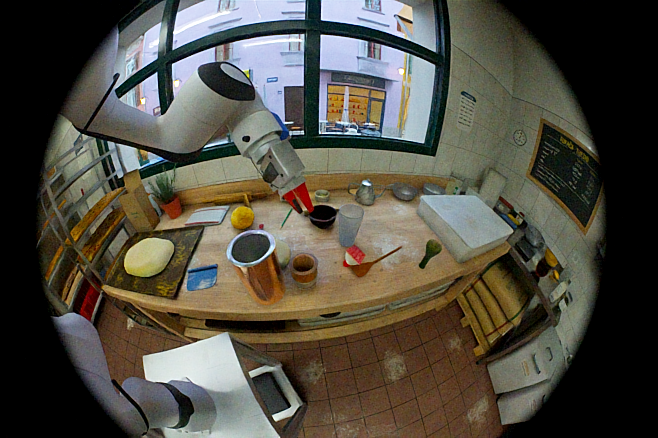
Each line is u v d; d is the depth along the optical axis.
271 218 0.776
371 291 0.493
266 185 0.917
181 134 0.163
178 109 0.137
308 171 0.937
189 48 0.343
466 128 0.820
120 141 0.093
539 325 0.345
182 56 0.370
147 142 0.135
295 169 0.245
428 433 0.363
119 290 0.348
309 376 0.869
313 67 0.582
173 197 0.780
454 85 0.622
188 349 0.309
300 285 0.462
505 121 0.737
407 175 1.011
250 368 0.870
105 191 0.556
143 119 0.115
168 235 0.652
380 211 0.840
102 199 0.482
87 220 0.302
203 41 0.347
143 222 0.625
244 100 0.187
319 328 1.007
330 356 0.993
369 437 0.460
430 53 0.503
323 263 0.581
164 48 0.265
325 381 0.842
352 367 0.921
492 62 0.398
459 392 0.561
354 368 0.912
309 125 0.777
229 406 0.212
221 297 0.451
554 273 0.337
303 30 0.447
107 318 0.651
